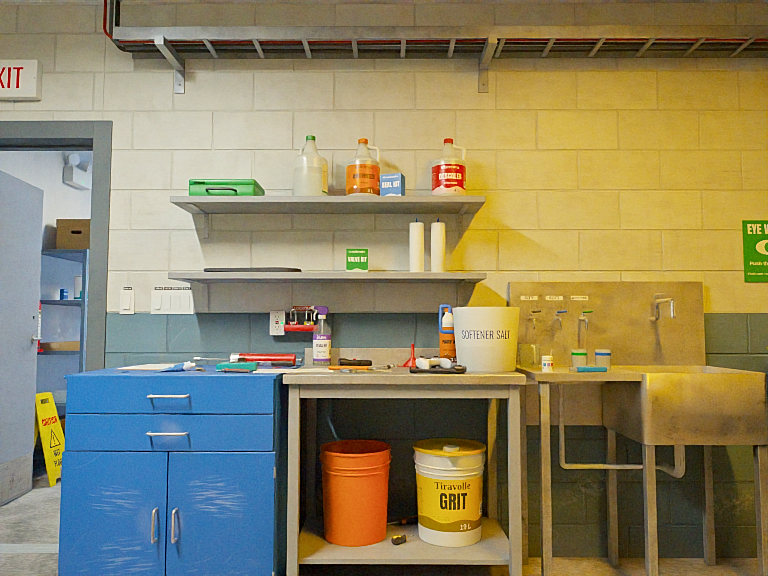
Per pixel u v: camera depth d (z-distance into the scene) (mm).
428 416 2776
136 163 2868
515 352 2379
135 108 2886
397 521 2583
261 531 2142
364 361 2602
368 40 2728
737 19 2894
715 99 2868
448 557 2223
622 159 2851
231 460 2159
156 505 2150
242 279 2594
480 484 2399
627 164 2849
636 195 2839
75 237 4524
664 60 2882
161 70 2898
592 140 2858
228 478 2155
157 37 2629
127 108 2887
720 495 2743
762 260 2808
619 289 2769
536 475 2755
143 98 2889
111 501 2153
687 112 2864
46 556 2734
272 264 2830
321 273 2543
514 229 2833
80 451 2171
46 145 2983
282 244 2836
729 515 2737
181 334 2810
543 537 2260
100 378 2182
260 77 2892
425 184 2850
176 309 2813
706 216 2830
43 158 4485
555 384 2742
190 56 2866
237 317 2814
